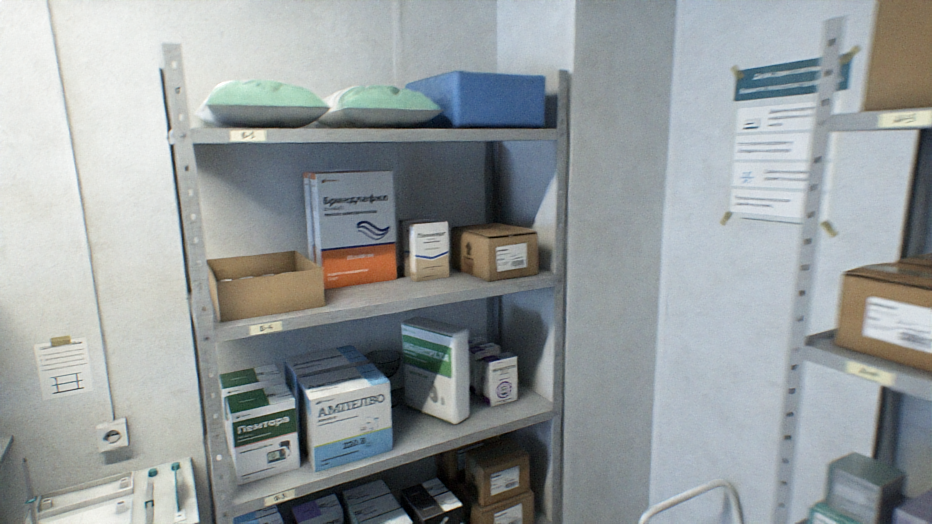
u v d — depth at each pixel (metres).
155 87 1.446
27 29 1.311
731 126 1.610
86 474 1.520
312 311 1.351
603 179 1.701
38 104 1.342
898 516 1.087
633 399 1.933
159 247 1.510
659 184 1.820
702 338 1.777
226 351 1.638
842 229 1.384
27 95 1.330
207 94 1.504
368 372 1.560
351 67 1.674
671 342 1.888
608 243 1.756
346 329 1.805
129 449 1.559
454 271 1.753
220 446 1.276
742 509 1.723
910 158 1.250
